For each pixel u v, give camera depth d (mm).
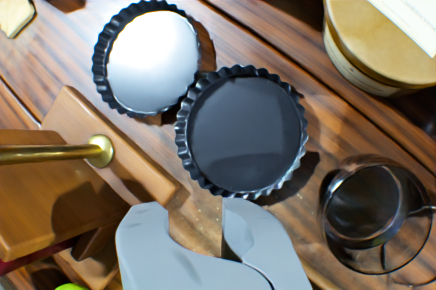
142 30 336
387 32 205
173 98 328
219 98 317
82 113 335
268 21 306
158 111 314
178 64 326
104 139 322
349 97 290
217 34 318
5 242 172
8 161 206
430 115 272
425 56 199
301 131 300
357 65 222
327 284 277
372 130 286
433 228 271
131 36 339
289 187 304
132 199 322
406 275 277
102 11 349
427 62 198
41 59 371
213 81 316
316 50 296
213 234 322
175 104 326
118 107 336
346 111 291
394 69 204
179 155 311
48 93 368
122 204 312
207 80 307
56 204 241
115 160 326
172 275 124
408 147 278
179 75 326
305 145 300
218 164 318
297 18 300
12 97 384
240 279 123
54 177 269
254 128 310
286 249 143
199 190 324
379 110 284
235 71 306
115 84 344
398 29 203
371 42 208
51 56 367
